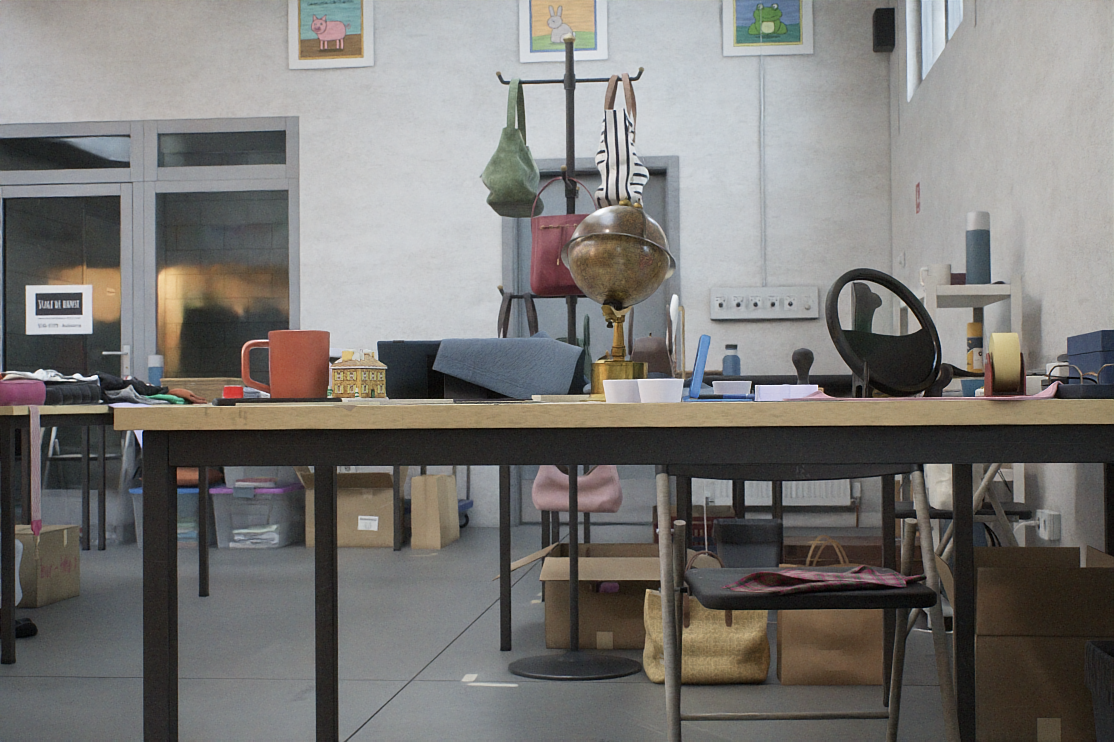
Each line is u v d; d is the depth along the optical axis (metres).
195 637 4.912
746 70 9.049
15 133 9.485
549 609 4.633
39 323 9.477
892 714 2.768
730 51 9.039
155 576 1.668
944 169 6.915
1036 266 4.978
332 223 9.275
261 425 1.637
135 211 9.401
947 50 6.790
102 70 9.432
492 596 5.886
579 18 9.130
